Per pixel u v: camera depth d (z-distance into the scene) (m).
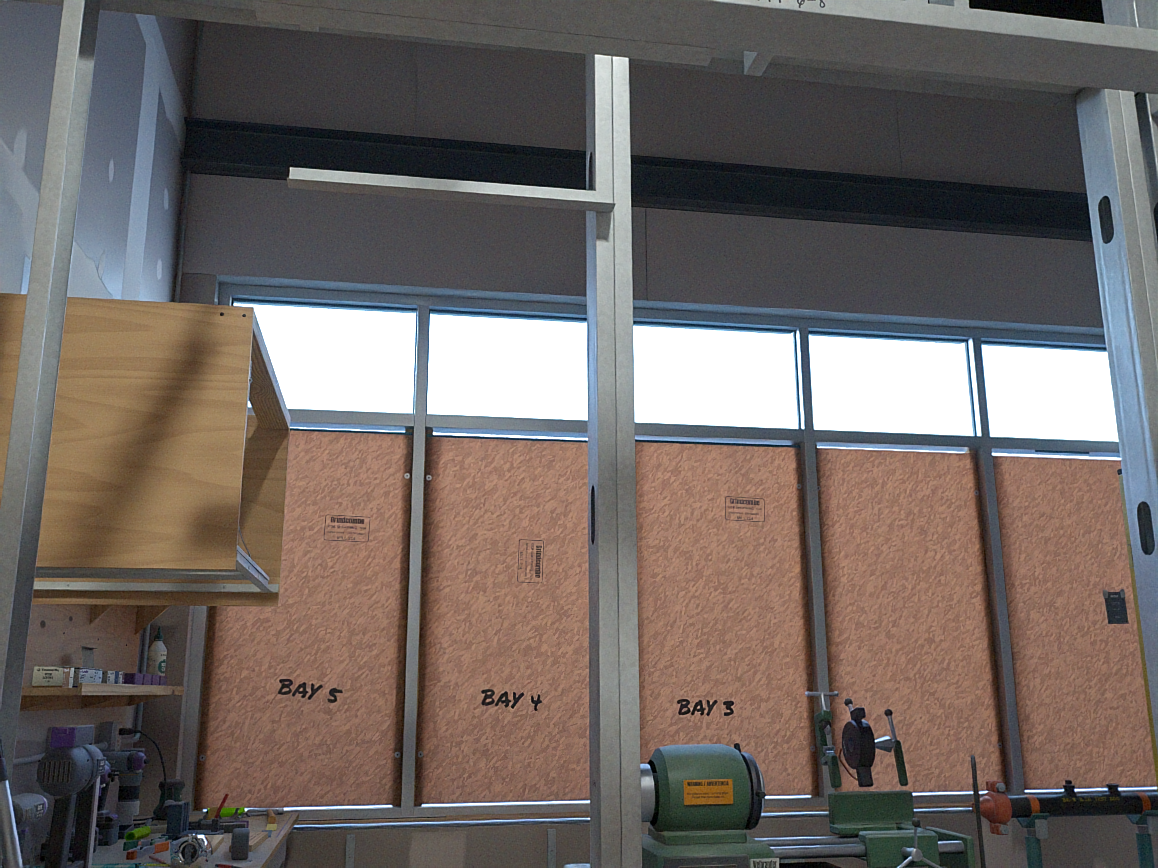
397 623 4.647
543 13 1.323
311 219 4.840
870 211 5.318
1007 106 5.678
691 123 5.309
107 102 3.508
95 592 2.755
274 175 4.811
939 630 5.088
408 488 4.792
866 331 5.337
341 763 4.474
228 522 2.013
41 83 2.866
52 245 1.688
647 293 5.052
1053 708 5.100
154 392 2.044
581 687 4.725
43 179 1.710
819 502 5.130
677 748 2.878
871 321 5.343
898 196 5.367
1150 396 1.987
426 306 4.952
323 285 4.833
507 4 1.305
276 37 5.016
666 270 5.098
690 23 1.344
